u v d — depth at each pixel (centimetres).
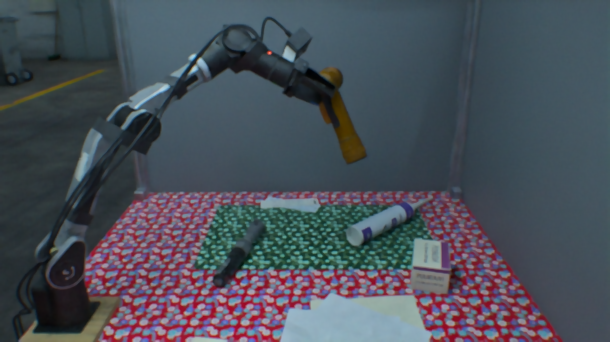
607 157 72.0
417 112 138.7
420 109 138.4
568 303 83.1
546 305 91.0
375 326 89.1
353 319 90.9
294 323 90.3
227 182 147.6
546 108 90.6
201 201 142.5
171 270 107.9
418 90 136.4
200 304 96.2
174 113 140.0
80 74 825.1
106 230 292.1
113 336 87.6
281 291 100.0
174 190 148.9
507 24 108.5
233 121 140.6
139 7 129.5
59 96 657.9
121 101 624.8
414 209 129.7
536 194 94.8
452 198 142.0
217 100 138.4
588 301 77.1
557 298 86.9
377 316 91.8
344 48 132.6
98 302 94.3
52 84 741.3
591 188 76.1
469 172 135.2
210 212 135.5
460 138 138.9
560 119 85.6
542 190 92.4
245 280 103.9
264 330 88.7
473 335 86.9
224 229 125.5
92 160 82.5
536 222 94.9
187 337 87.2
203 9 129.5
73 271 83.6
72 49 970.0
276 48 132.9
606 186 72.3
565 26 83.7
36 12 991.6
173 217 132.8
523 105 100.5
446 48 132.1
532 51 96.3
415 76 135.0
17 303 225.1
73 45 967.0
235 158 144.7
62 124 521.7
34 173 383.8
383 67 134.3
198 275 105.9
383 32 130.9
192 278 104.8
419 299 97.0
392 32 130.8
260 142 142.8
